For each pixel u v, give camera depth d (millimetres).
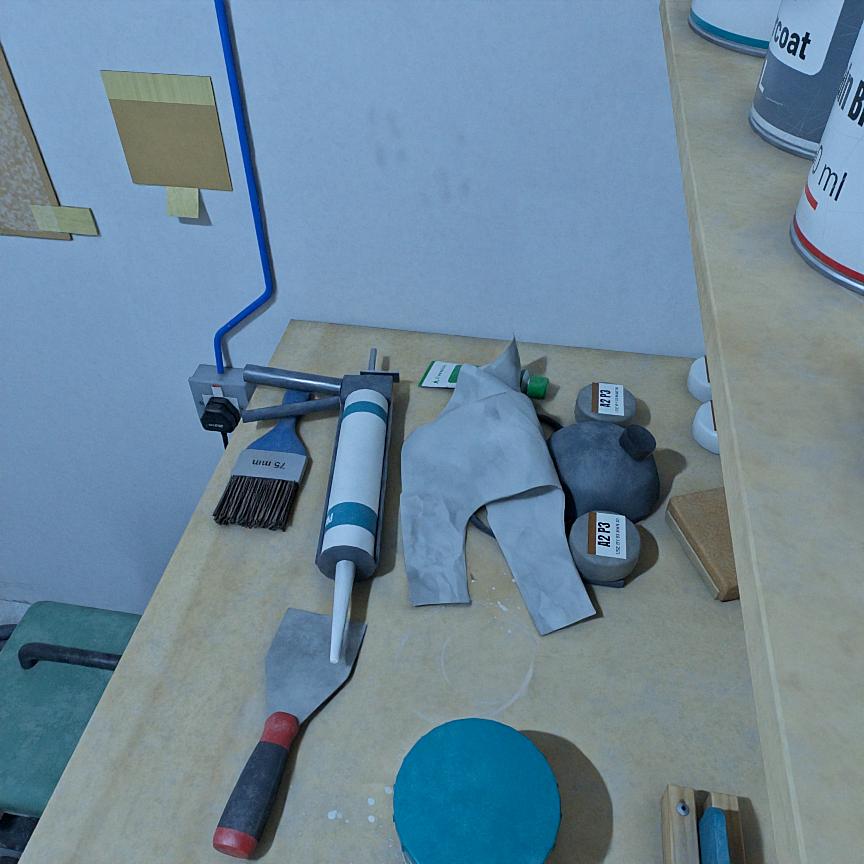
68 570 1592
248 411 851
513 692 649
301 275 985
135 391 1187
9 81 867
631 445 745
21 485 1412
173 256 999
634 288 916
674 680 655
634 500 755
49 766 1007
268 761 589
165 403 1194
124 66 837
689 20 613
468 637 686
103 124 888
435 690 651
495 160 838
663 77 752
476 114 807
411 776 526
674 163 807
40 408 1253
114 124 886
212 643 684
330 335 1004
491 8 736
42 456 1341
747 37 560
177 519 1402
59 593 1665
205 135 874
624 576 712
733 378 307
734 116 488
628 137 797
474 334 1003
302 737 623
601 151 811
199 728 629
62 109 884
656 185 826
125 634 1145
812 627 227
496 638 685
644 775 599
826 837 186
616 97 772
